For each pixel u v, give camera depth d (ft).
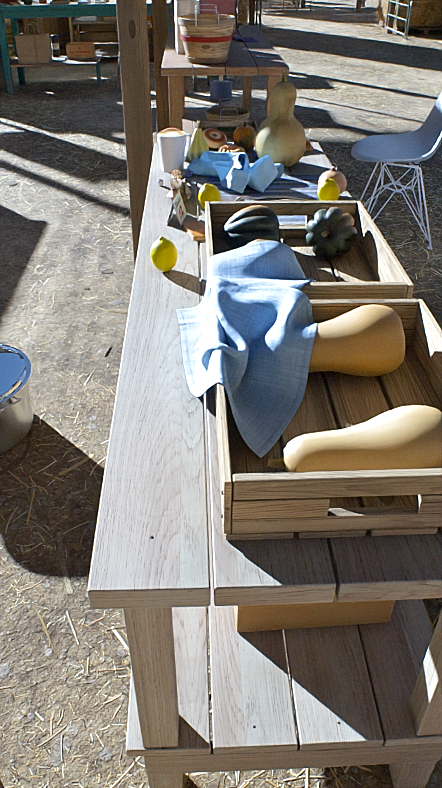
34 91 21.441
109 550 2.586
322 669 3.865
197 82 22.553
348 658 3.924
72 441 6.709
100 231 11.308
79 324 8.668
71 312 8.936
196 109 19.055
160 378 3.567
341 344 3.311
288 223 5.419
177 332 3.967
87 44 21.858
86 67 25.270
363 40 32.324
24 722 4.308
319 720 3.607
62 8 19.592
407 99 20.539
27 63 20.724
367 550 2.588
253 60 9.996
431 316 3.474
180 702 3.695
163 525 2.696
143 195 8.494
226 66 9.512
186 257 4.861
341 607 3.992
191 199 5.898
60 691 4.496
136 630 2.847
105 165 14.478
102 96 20.644
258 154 6.660
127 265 10.169
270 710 3.657
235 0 12.260
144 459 3.028
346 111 18.979
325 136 16.592
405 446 2.601
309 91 21.356
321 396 3.368
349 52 28.793
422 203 12.552
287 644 4.008
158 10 14.130
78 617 4.994
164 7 14.099
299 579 2.473
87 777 4.021
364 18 41.511
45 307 9.055
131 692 3.743
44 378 7.638
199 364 3.657
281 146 6.433
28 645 4.789
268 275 3.884
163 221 5.455
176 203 5.350
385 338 3.263
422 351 3.574
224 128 12.409
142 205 8.571
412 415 2.658
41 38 20.308
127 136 8.047
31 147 15.750
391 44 31.285
